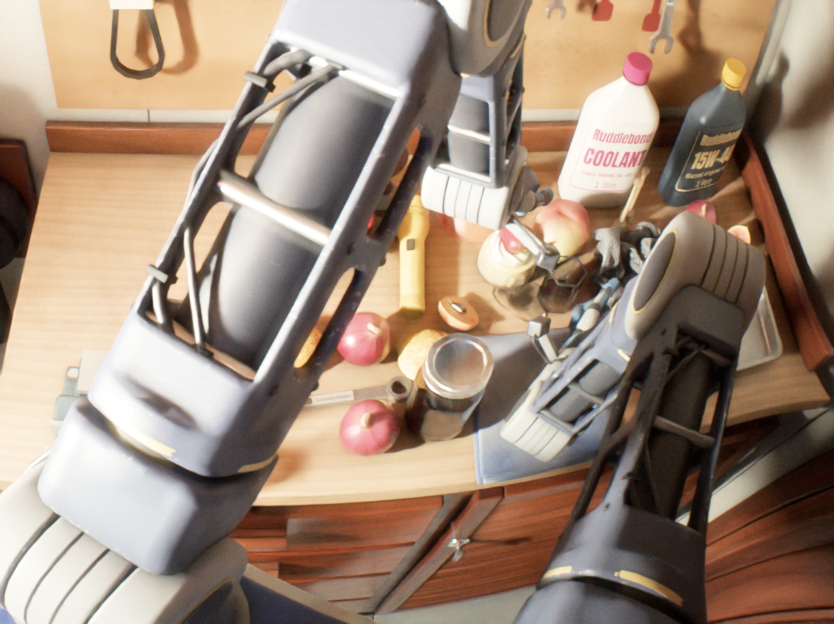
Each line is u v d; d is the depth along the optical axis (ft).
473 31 1.158
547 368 2.550
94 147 3.992
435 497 2.805
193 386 1.125
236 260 1.196
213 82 3.719
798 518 2.702
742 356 2.731
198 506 1.069
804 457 2.717
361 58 1.168
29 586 1.108
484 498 2.763
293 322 1.106
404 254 3.356
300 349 1.127
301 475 2.715
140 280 3.443
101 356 2.897
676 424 1.222
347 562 3.273
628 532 1.028
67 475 1.160
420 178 1.277
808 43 3.074
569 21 3.393
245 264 1.186
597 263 3.320
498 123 1.703
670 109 3.732
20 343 3.209
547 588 1.045
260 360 1.168
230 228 1.231
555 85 3.618
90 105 3.845
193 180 1.244
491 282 3.293
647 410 1.246
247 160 3.950
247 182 1.256
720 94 3.135
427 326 3.179
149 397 1.137
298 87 1.214
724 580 3.422
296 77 1.293
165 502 1.081
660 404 1.300
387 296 3.312
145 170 3.928
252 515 2.831
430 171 2.120
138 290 3.404
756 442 2.756
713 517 3.287
